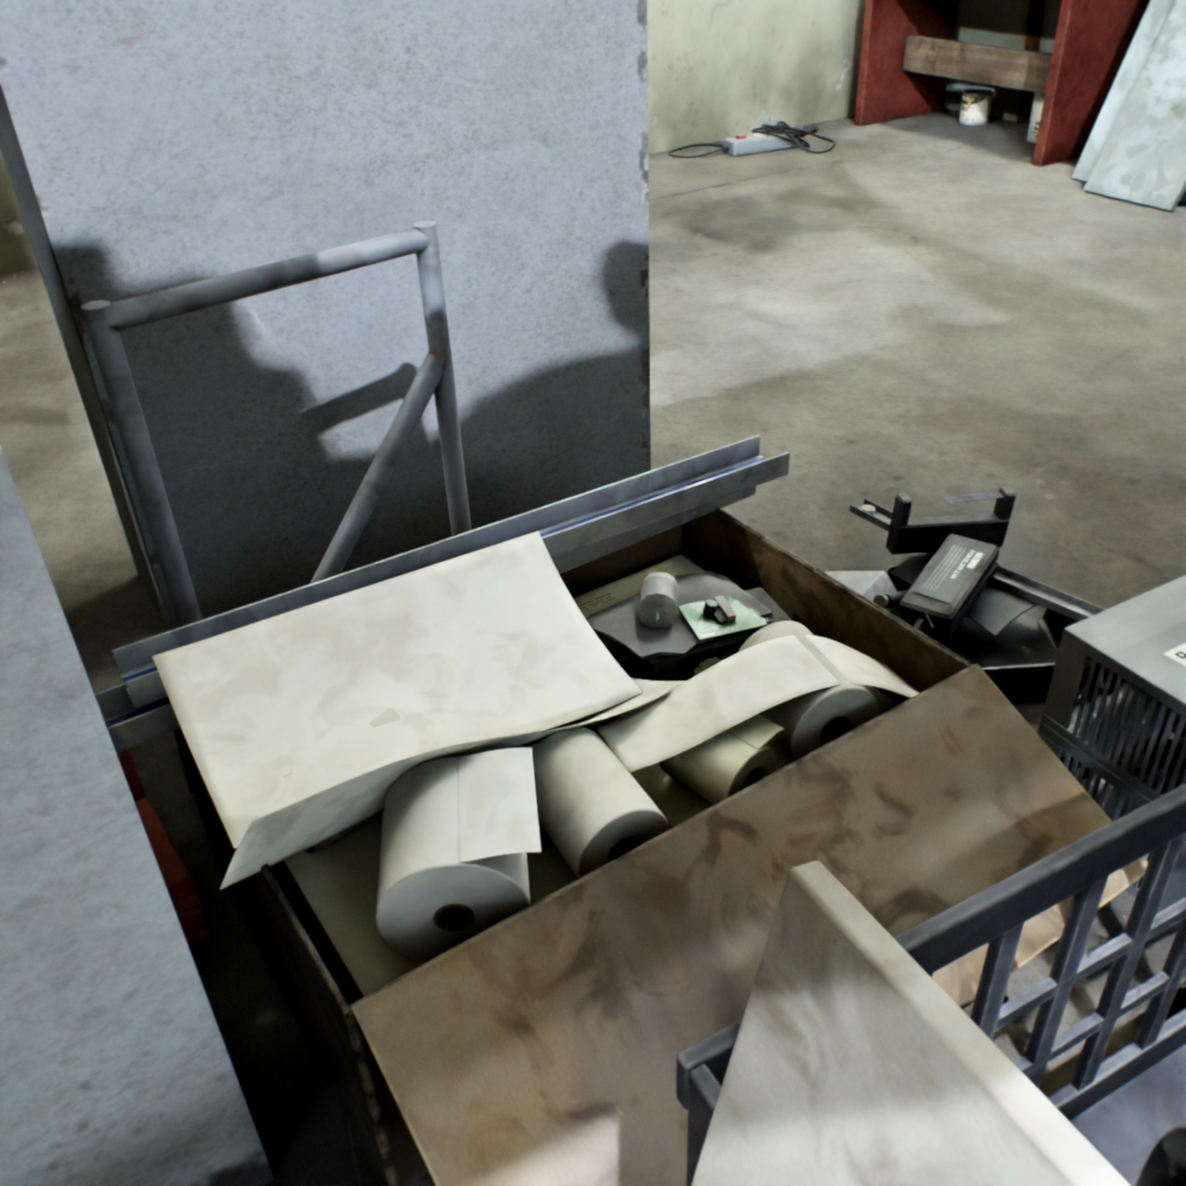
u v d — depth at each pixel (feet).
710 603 2.563
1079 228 6.867
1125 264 6.277
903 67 9.417
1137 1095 2.148
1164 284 5.984
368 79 3.047
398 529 3.785
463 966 1.743
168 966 1.714
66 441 4.825
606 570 2.988
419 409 2.824
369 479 2.837
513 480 3.951
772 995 1.064
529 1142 1.624
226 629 2.394
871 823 2.046
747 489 2.966
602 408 4.016
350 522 2.845
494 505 3.957
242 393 3.267
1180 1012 2.185
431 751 1.964
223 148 2.931
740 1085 1.129
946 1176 0.887
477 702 2.292
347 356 3.391
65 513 4.288
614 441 4.119
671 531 3.067
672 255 6.712
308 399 3.388
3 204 6.688
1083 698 2.531
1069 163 8.190
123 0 2.662
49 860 1.513
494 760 2.001
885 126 9.448
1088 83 7.995
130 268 2.945
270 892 1.940
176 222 2.953
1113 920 2.528
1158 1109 2.123
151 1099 1.828
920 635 2.434
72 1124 1.760
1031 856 2.074
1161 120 7.149
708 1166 1.201
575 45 3.322
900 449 4.495
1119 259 6.353
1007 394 4.895
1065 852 1.550
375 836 2.219
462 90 3.201
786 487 4.264
